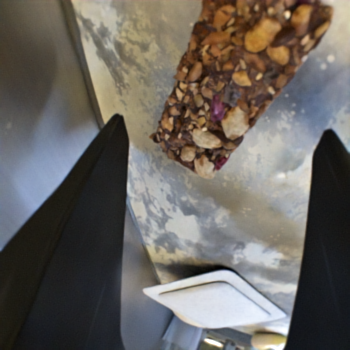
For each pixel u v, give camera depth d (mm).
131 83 113
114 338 72
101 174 55
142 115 127
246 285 247
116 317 73
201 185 152
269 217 146
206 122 90
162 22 83
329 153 56
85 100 127
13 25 72
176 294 288
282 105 89
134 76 109
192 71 76
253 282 243
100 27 94
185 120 97
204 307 300
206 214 176
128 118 133
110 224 64
